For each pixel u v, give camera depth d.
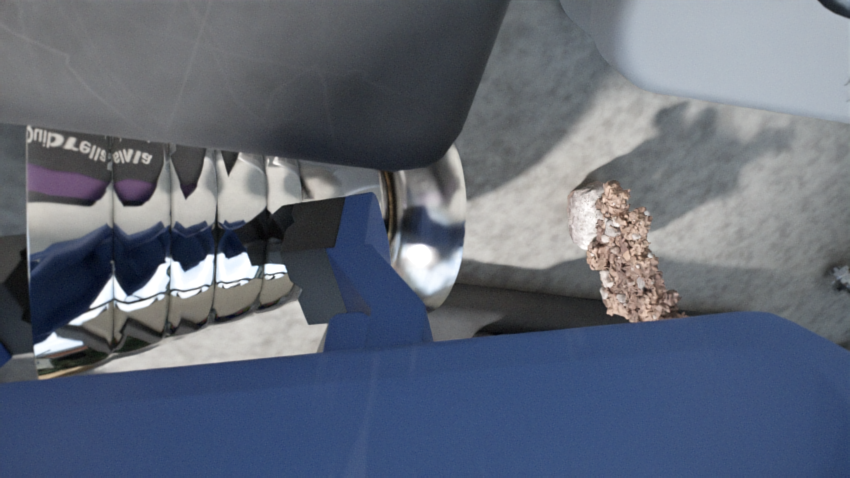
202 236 0.119
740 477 0.063
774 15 0.146
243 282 0.127
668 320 0.081
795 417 0.066
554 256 0.224
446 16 0.062
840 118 0.172
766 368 0.071
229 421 0.077
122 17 0.054
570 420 0.071
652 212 0.226
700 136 0.212
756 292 0.270
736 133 0.216
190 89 0.059
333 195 0.136
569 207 0.206
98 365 0.125
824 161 0.236
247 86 0.061
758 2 0.143
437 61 0.065
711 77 0.151
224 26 0.057
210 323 0.133
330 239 0.116
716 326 0.078
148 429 0.078
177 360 0.203
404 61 0.064
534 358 0.078
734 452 0.065
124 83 0.057
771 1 0.144
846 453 0.062
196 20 0.056
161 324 0.123
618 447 0.068
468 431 0.072
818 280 0.278
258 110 0.062
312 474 0.070
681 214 0.230
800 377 0.070
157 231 0.114
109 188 0.109
